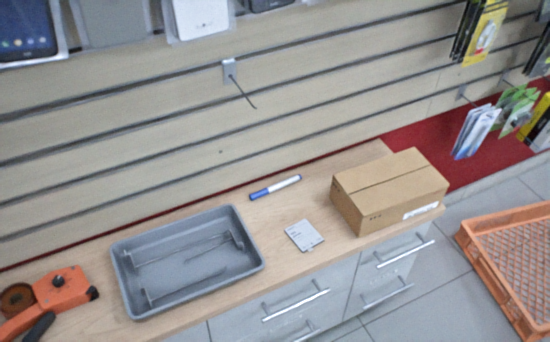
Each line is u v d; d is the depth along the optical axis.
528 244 1.656
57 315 0.886
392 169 1.065
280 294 1.039
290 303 1.097
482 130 1.237
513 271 1.578
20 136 0.745
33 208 0.853
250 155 1.045
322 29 0.889
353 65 0.997
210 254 0.986
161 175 0.948
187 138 0.914
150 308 0.898
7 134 0.732
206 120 0.906
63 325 0.873
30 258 0.960
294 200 1.098
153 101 0.819
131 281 0.937
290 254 0.995
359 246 1.016
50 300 0.866
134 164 0.897
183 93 0.837
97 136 0.823
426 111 1.245
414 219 1.070
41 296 0.871
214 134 0.940
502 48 1.220
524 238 1.674
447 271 1.579
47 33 0.574
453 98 1.264
